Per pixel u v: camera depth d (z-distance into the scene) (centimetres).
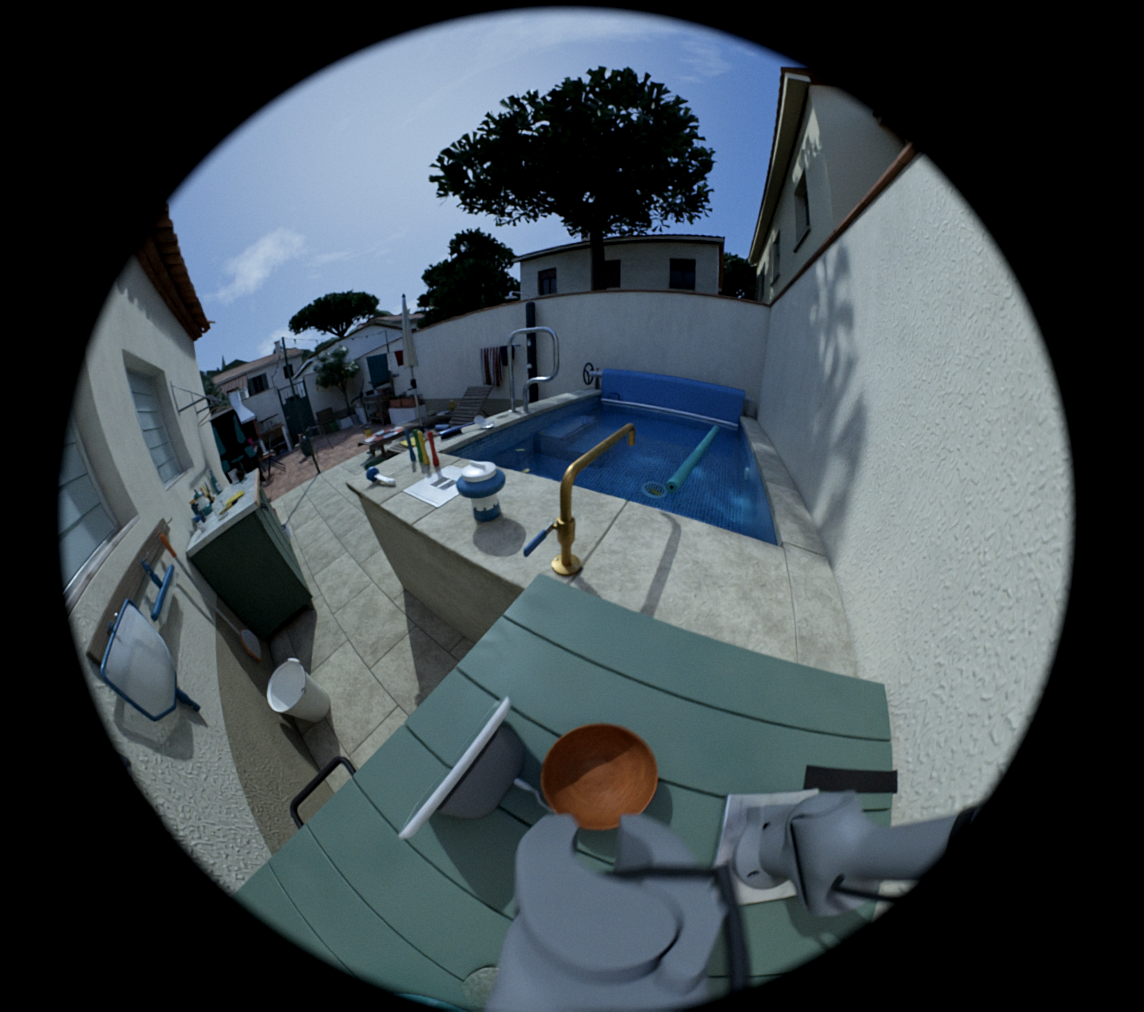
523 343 338.2
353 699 88.3
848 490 55.9
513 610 42.3
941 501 17.8
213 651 39.3
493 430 166.4
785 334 131.5
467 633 121.7
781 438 138.4
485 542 71.1
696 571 61.0
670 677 31.7
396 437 365.2
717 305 199.8
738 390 222.3
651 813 16.7
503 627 39.5
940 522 17.8
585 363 295.3
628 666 33.7
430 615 139.5
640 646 36.4
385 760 19.7
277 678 66.9
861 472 49.1
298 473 351.1
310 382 534.6
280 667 70.6
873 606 33.5
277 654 93.4
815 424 86.6
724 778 18.5
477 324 352.8
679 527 76.0
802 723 21.1
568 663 34.5
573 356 316.5
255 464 167.7
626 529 75.6
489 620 91.3
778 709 24.1
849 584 46.0
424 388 493.8
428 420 416.0
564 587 46.6
